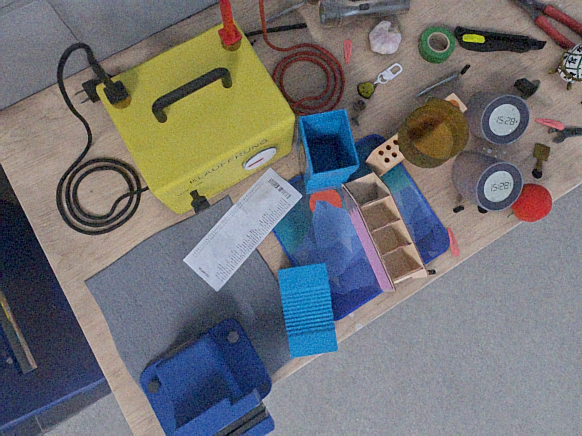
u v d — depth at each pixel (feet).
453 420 4.828
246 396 1.715
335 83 2.447
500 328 5.063
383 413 4.811
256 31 2.472
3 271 2.642
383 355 4.941
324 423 4.763
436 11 2.594
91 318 2.141
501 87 2.507
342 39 2.527
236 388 1.964
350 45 2.511
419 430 4.791
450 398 4.876
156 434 2.044
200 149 1.835
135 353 2.108
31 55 2.146
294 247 2.245
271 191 2.300
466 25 2.583
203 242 2.239
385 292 2.231
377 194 2.274
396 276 2.150
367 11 2.466
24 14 1.925
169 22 2.480
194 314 2.164
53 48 2.184
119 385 2.082
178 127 1.851
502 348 5.016
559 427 4.862
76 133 2.336
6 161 2.287
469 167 2.239
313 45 2.480
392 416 4.809
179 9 2.432
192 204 1.965
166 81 1.893
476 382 4.924
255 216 2.277
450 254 2.288
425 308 5.074
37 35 2.061
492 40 2.540
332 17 2.420
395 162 2.195
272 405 4.778
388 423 4.792
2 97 2.286
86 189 2.275
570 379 4.977
